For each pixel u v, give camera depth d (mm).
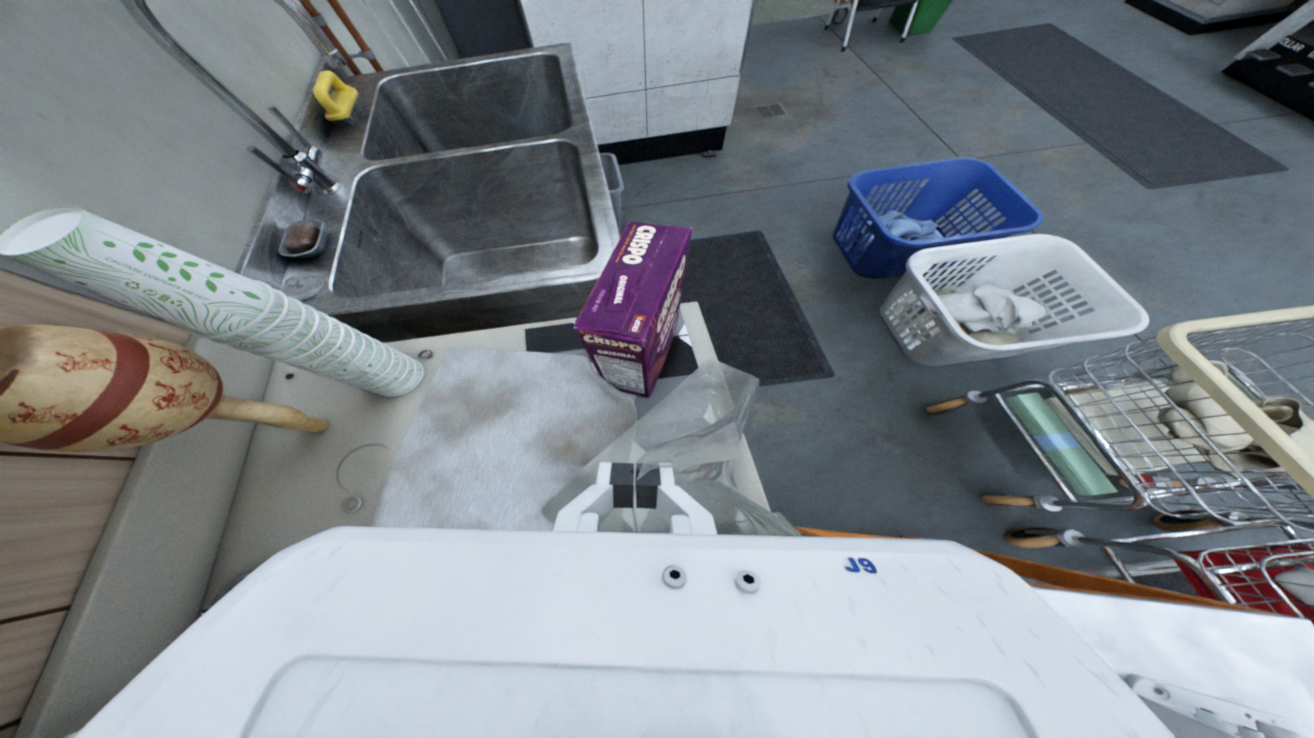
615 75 1597
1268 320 673
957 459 1209
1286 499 1083
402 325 700
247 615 83
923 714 68
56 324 372
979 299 1267
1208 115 1830
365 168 746
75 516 357
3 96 371
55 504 347
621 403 473
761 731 66
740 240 1712
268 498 469
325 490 467
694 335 525
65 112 413
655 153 1998
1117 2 2362
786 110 2142
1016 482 1164
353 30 864
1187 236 1522
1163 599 485
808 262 1627
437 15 1808
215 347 489
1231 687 414
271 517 458
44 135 393
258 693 70
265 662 75
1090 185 1690
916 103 2069
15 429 252
